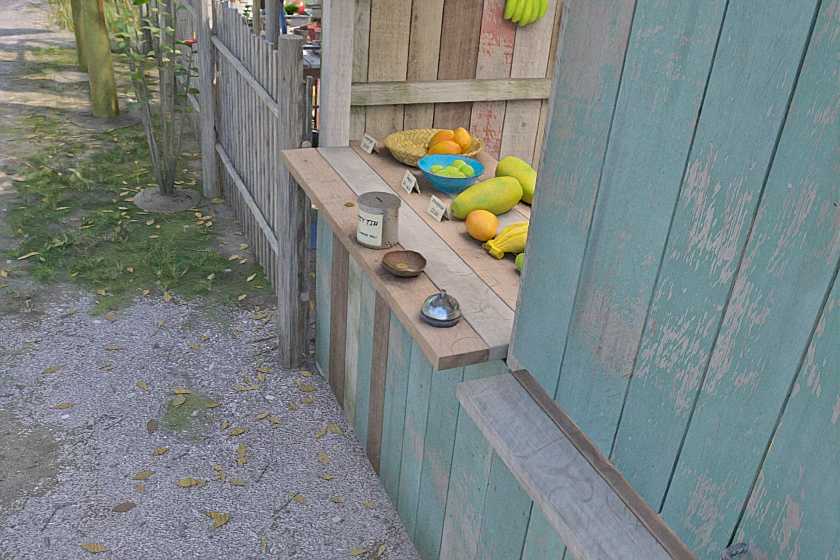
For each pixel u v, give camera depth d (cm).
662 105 103.5
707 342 101.0
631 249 113.3
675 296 105.7
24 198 423.2
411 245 193.1
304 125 270.4
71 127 534.4
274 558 219.3
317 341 297.7
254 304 342.4
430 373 195.3
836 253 81.5
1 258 361.1
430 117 274.0
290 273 282.3
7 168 459.6
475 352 153.1
